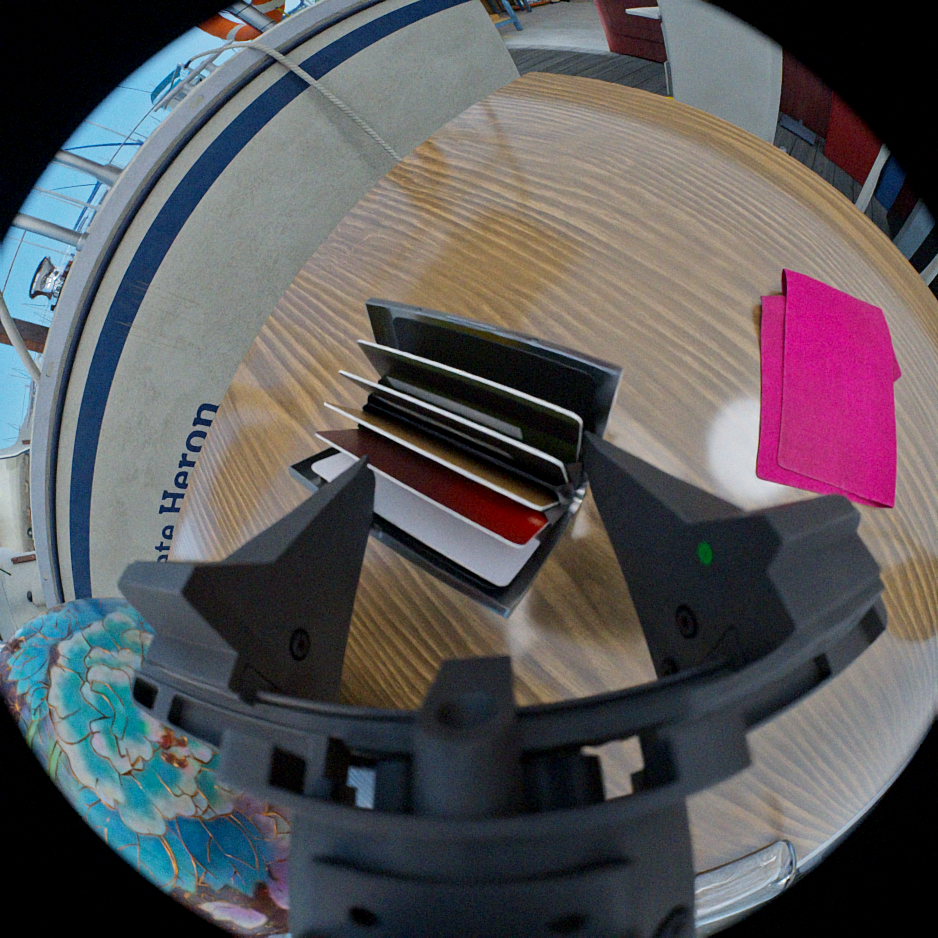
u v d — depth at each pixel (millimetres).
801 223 101
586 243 151
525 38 1343
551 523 116
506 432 128
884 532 81
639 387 139
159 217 267
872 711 57
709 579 53
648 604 79
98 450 380
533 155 167
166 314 391
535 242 161
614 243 146
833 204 85
